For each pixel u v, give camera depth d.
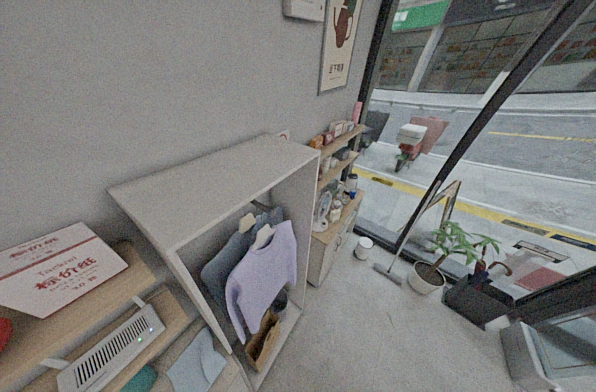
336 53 1.262
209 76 0.678
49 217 0.530
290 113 1.113
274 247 0.968
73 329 0.480
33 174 0.487
